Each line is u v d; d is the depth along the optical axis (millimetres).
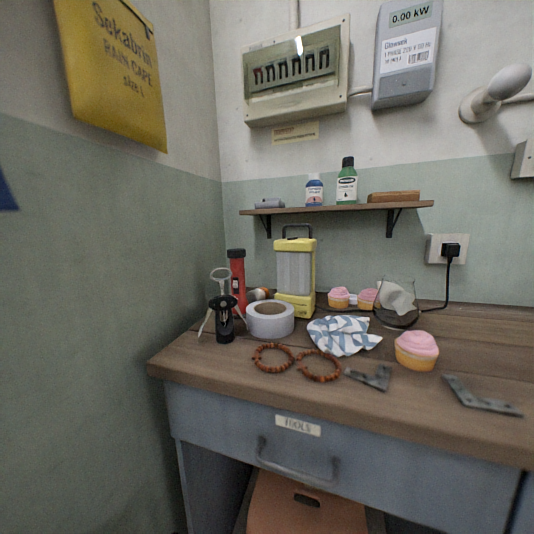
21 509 300
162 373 397
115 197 413
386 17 517
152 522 533
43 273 314
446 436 259
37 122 301
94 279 382
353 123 631
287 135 693
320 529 595
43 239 312
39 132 304
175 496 612
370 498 327
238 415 377
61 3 285
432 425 265
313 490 681
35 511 315
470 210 588
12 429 288
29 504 308
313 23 611
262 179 749
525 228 560
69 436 353
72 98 305
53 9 314
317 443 336
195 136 642
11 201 231
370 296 584
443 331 477
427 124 578
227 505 720
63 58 327
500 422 266
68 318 346
